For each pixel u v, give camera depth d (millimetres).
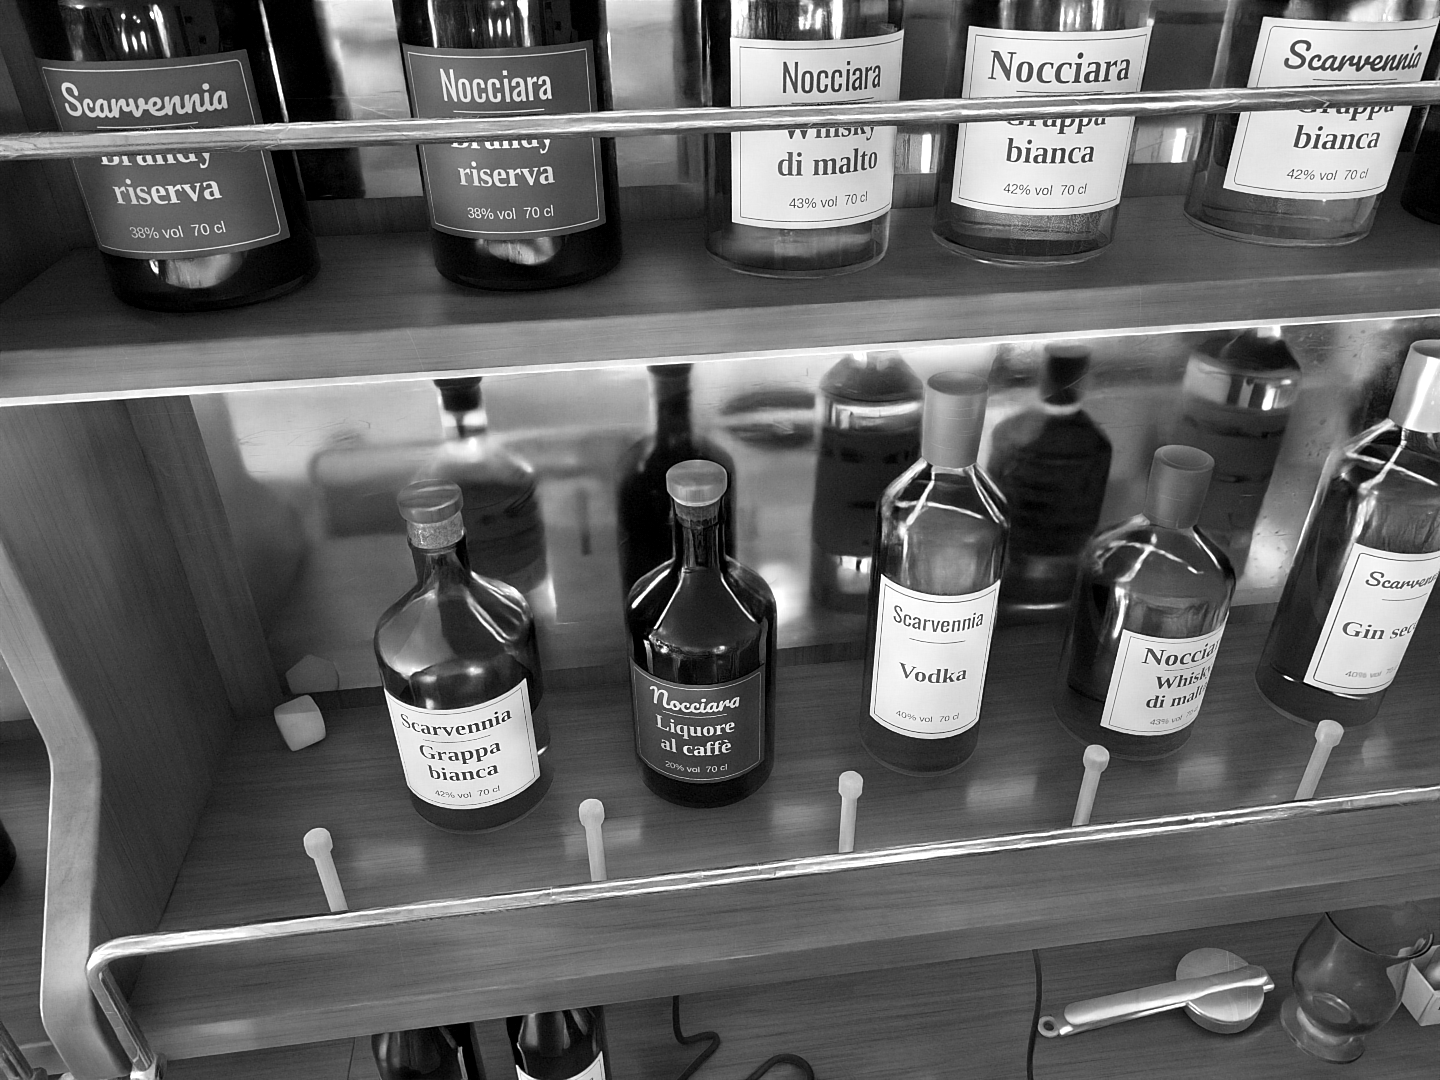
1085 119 487
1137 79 491
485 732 619
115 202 453
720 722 637
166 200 452
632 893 519
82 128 439
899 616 638
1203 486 631
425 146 477
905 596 628
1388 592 666
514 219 480
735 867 528
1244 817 554
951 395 576
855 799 608
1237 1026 937
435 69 451
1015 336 518
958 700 665
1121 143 504
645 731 661
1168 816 553
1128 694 681
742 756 660
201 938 497
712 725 637
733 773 664
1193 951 989
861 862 532
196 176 451
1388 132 516
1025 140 493
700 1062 935
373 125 404
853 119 425
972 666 654
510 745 635
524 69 448
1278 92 444
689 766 656
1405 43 492
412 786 655
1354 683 706
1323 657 706
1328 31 491
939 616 626
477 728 615
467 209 480
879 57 467
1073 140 491
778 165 480
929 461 606
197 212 458
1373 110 506
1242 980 957
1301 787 663
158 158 443
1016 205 510
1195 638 653
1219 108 444
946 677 651
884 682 672
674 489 589
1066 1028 955
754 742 661
